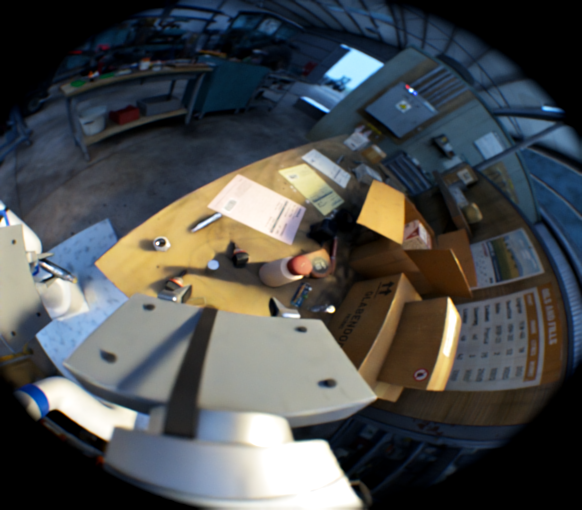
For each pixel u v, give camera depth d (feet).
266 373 0.213
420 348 0.684
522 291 0.622
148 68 1.392
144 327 0.228
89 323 0.848
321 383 0.204
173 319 0.283
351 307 1.267
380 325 0.898
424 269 1.137
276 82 5.300
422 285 1.335
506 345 0.483
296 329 0.362
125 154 3.336
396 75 3.058
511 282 0.783
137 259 0.843
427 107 3.481
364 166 2.326
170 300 0.364
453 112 3.168
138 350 0.173
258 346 0.278
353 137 2.721
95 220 2.632
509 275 0.839
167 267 0.921
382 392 0.705
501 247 1.075
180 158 4.203
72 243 0.959
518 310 0.571
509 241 0.995
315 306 1.172
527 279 0.620
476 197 1.820
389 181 2.891
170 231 0.998
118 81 1.081
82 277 0.951
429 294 1.625
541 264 0.511
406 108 4.033
